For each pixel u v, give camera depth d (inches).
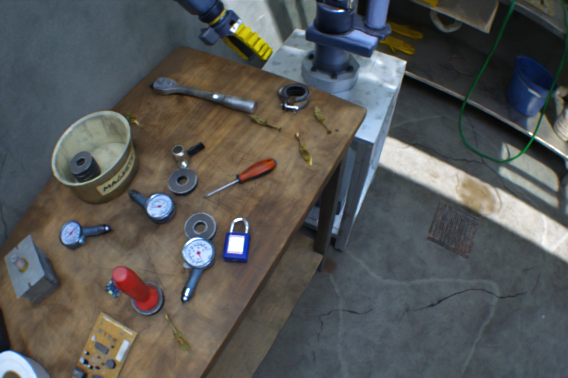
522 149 71.84
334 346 52.78
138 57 31.38
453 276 57.79
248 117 30.07
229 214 25.59
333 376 50.41
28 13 17.66
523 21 63.26
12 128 21.47
